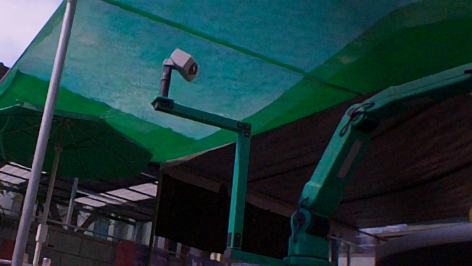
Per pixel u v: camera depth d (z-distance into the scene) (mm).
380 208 6052
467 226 627
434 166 4902
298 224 1372
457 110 4169
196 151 4846
